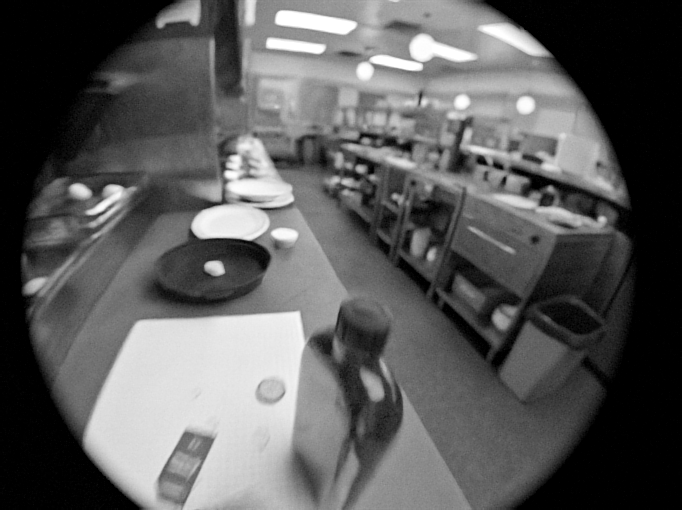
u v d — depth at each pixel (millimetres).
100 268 461
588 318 1210
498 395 1334
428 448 280
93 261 437
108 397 290
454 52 4508
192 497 215
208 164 815
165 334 394
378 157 2682
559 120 4055
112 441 245
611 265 1297
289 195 1056
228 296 468
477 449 1076
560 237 1081
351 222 3486
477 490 918
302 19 3753
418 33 3835
